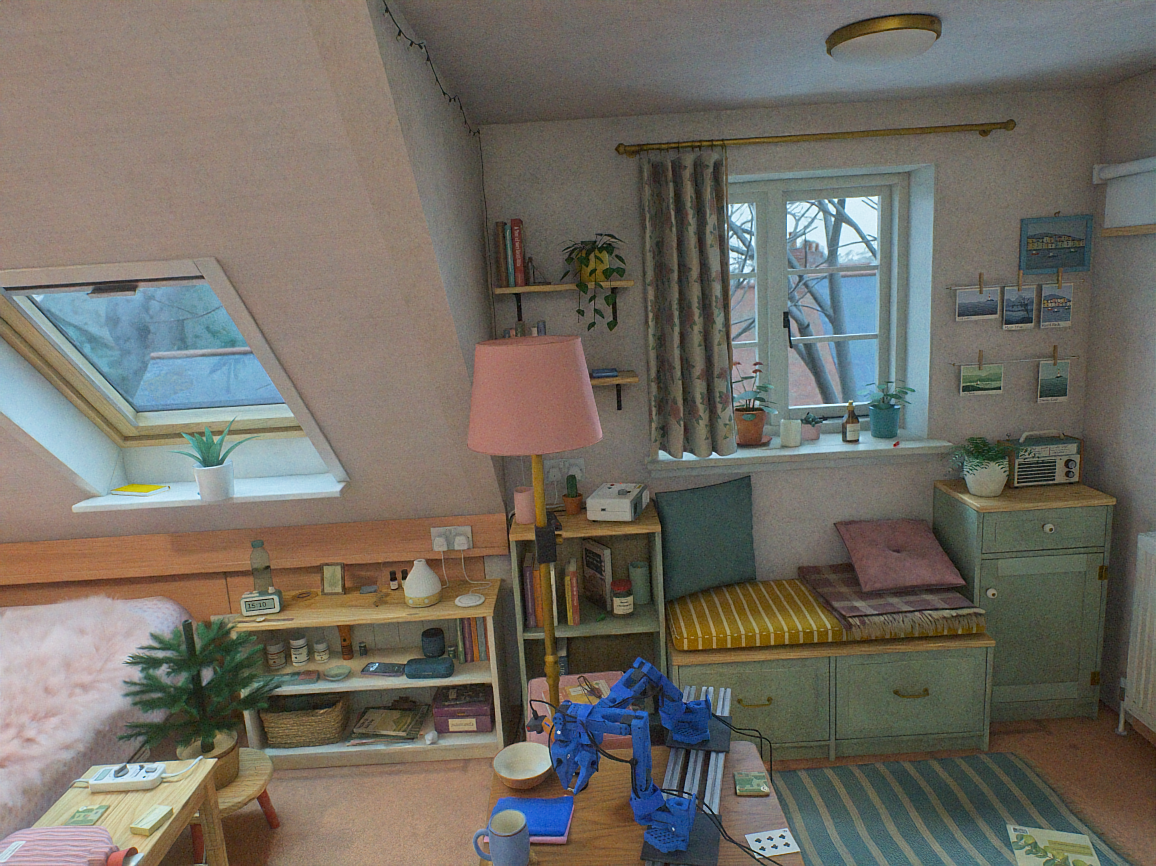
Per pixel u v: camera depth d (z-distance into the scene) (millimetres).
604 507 2646
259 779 2356
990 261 2794
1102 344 2773
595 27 1711
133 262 1725
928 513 2976
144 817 1848
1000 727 2772
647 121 2689
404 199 1620
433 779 2673
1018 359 2864
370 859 2315
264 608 2710
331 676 2762
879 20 1757
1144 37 2071
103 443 2626
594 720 1540
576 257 2623
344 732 2869
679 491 2802
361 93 1409
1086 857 2134
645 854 1508
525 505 2697
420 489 2708
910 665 2574
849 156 2719
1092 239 2783
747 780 1753
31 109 1403
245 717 2718
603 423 2895
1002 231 2774
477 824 2437
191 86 1381
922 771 2544
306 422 2297
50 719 1996
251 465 2744
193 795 1967
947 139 2711
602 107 2523
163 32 1296
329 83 1389
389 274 1805
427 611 2666
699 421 2738
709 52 1962
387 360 2080
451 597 2774
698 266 2646
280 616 2699
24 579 2919
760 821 1632
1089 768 2525
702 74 2177
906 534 2850
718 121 2692
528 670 2829
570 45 1832
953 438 2920
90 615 2477
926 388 2899
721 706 2015
